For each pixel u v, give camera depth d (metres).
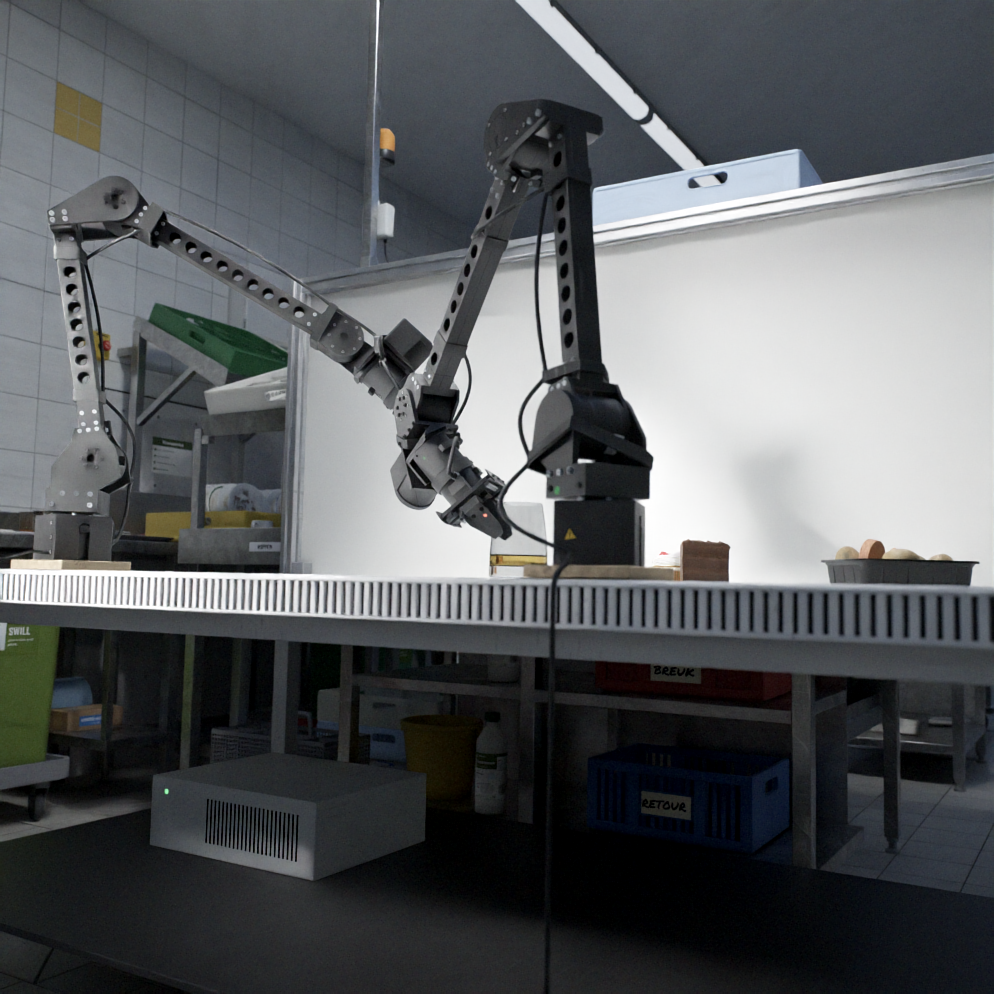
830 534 1.961
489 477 1.320
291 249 4.833
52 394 3.713
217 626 1.248
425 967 1.355
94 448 1.473
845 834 2.407
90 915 1.533
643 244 2.217
